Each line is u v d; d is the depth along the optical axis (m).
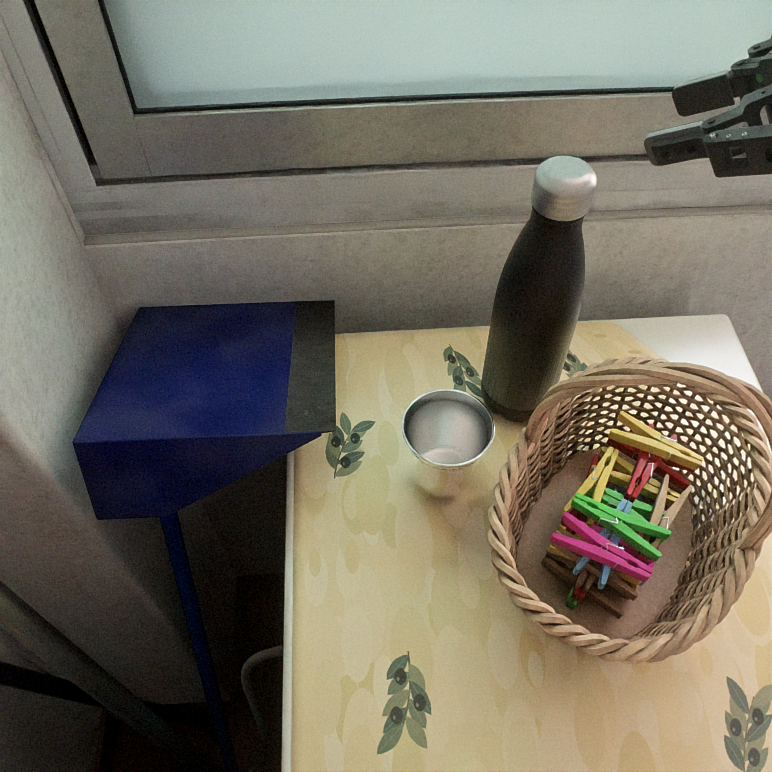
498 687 0.531
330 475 0.640
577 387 0.459
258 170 0.658
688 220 0.717
